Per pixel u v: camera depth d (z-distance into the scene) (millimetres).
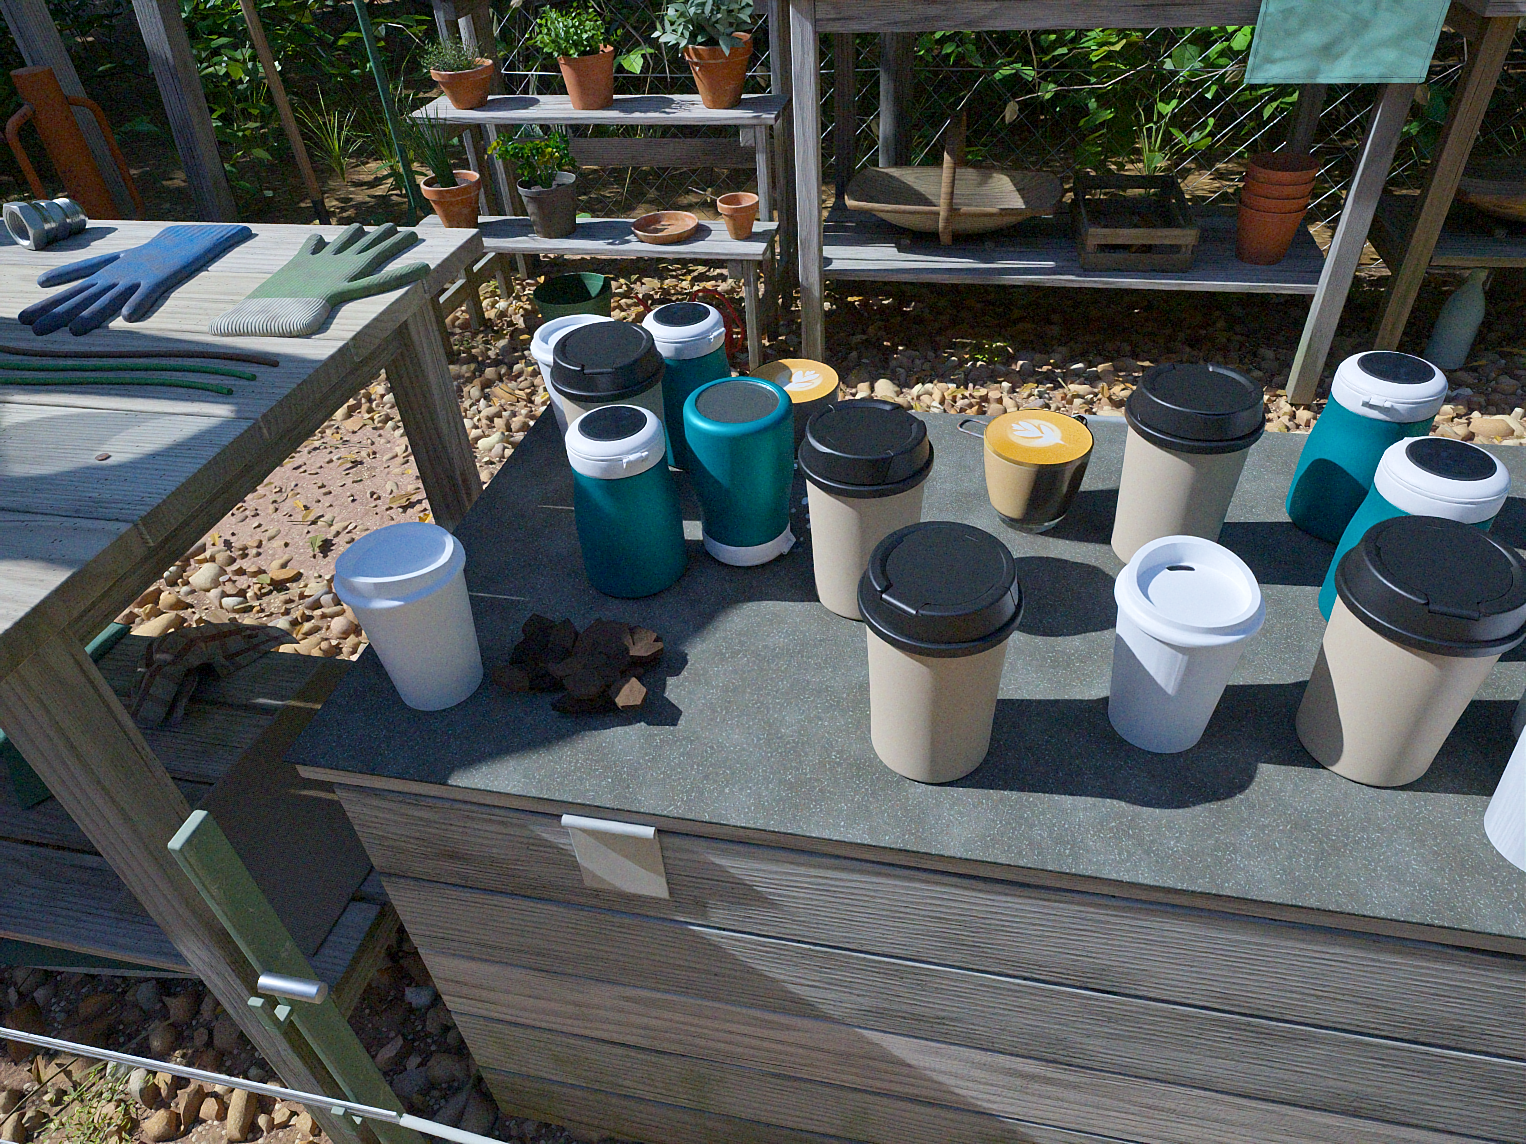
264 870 1006
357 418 2207
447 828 660
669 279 2729
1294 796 577
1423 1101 623
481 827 650
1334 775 587
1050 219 2275
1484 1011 554
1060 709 640
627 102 2211
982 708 563
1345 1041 600
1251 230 1976
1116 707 612
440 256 892
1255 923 547
